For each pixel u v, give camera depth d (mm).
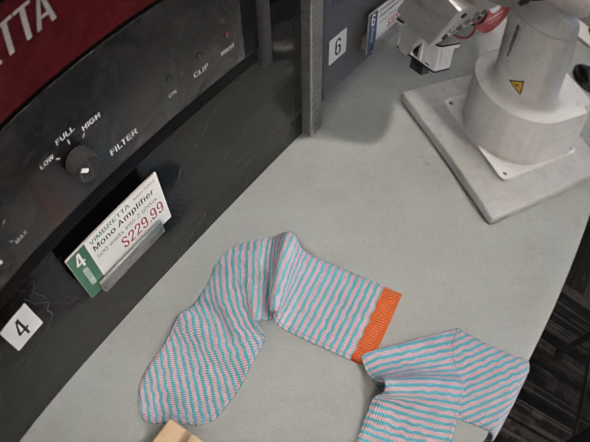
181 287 494
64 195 257
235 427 420
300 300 482
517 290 482
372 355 442
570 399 1254
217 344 445
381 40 597
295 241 494
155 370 446
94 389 437
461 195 546
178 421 404
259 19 323
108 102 251
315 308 477
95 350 457
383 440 408
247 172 537
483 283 488
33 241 251
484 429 407
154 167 403
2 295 251
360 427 418
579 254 1516
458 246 512
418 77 648
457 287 487
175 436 381
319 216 535
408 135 593
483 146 553
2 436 366
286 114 541
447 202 541
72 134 240
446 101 598
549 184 536
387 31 602
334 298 482
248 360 438
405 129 598
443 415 413
